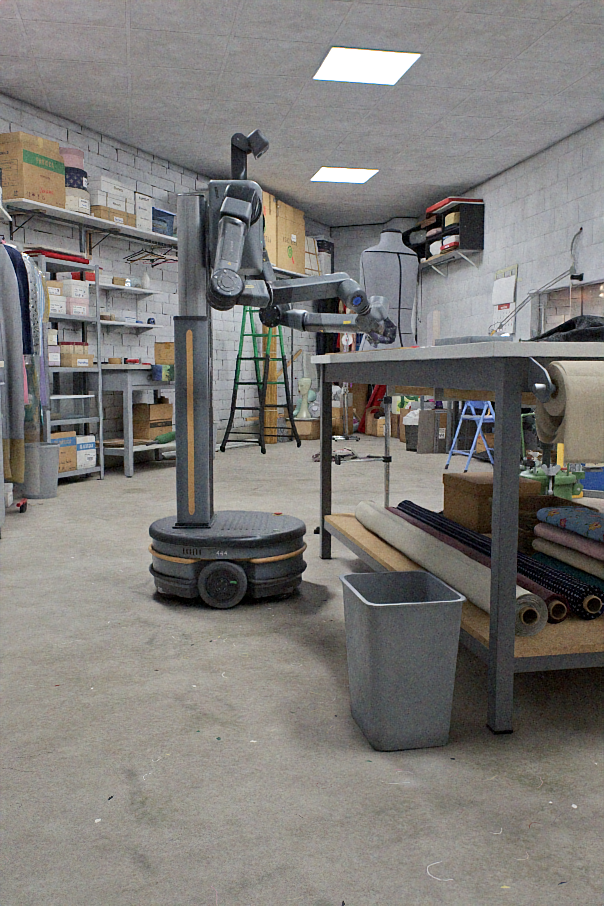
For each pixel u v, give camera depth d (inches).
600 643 78.39
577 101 243.92
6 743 74.98
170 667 94.24
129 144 291.00
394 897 53.17
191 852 58.09
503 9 181.91
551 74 221.68
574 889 54.03
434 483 248.54
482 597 85.30
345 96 239.78
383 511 127.02
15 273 170.87
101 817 62.61
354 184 353.20
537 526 107.95
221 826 61.41
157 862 56.90
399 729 73.29
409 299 162.42
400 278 160.70
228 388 363.19
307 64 214.95
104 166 280.12
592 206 266.30
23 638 104.31
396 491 231.92
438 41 199.66
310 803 64.70
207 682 89.73
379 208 405.44
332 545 160.15
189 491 121.41
